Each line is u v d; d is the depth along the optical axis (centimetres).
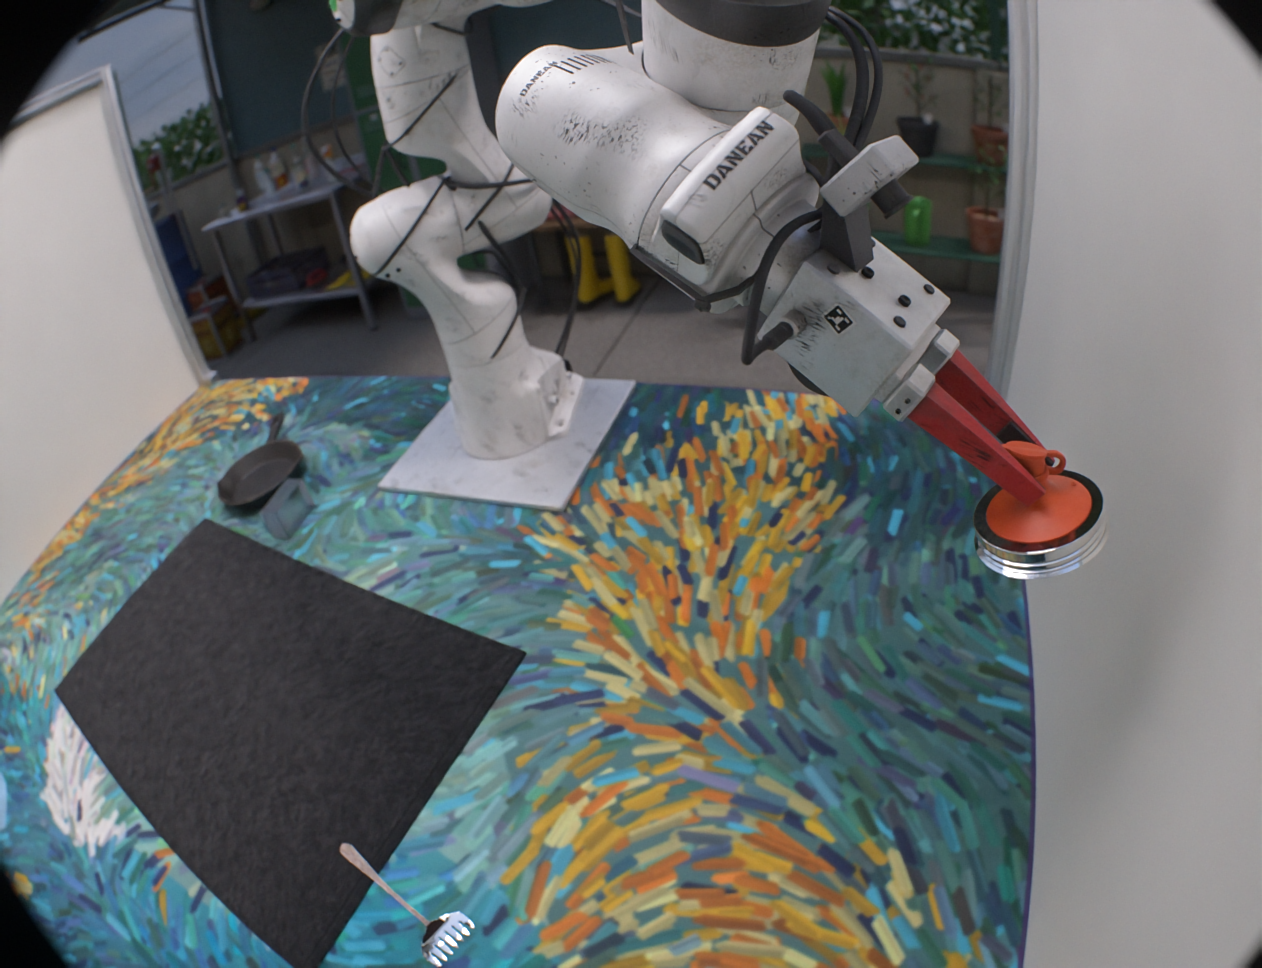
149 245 107.7
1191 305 28.4
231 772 56.9
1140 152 32.5
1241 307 22.5
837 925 43.1
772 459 86.6
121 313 107.0
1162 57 25.0
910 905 43.1
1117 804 31.3
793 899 45.4
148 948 39.9
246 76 297.7
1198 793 22.1
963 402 31.3
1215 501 26.0
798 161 25.8
